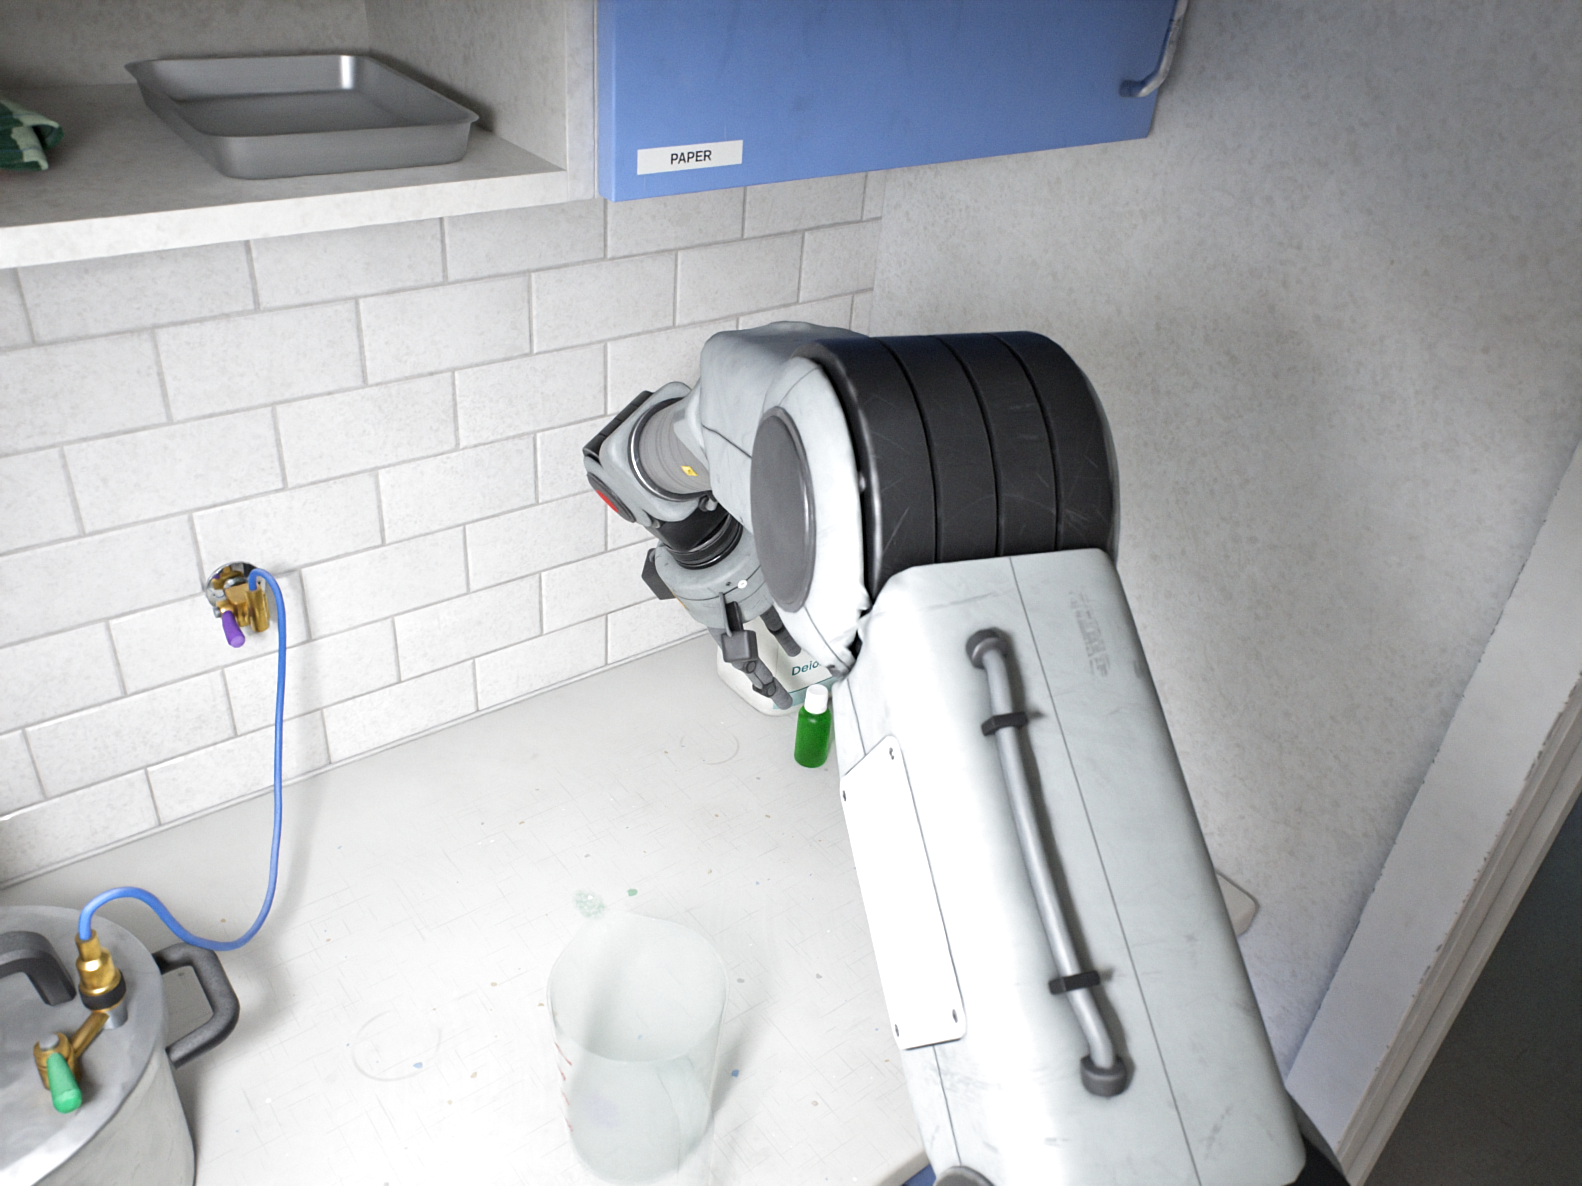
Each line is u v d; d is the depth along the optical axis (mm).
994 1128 343
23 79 768
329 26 862
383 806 1140
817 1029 972
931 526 396
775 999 993
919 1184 996
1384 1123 1167
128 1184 726
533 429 1144
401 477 1082
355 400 1021
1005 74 865
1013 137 899
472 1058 924
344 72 815
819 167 801
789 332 583
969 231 1203
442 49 794
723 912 1065
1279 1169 344
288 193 631
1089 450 412
